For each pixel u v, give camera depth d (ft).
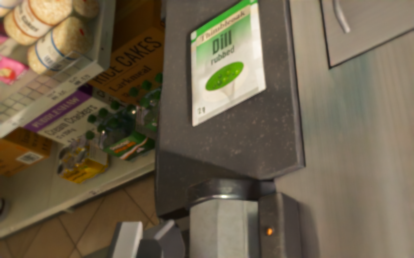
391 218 1.391
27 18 4.730
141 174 6.710
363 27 1.686
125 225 0.521
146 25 5.751
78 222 7.941
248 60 1.932
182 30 2.336
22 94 5.282
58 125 7.388
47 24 4.750
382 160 1.470
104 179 7.038
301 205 1.598
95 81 6.510
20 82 5.794
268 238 1.516
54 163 8.125
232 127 1.893
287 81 1.793
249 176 1.753
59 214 8.250
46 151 8.290
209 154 1.923
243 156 1.804
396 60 1.558
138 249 0.506
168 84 2.258
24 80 5.739
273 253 1.485
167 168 2.057
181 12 2.394
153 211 6.858
